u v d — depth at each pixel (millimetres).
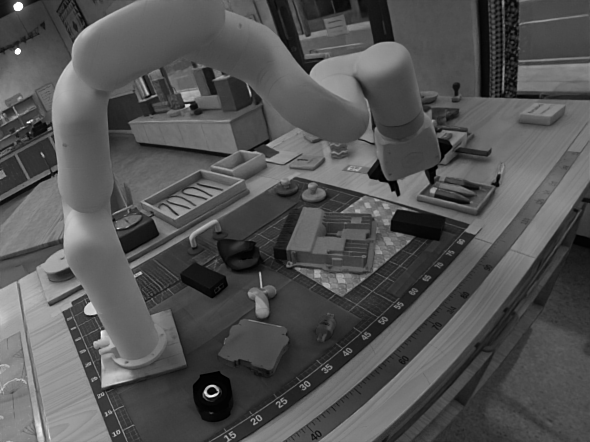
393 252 486
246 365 506
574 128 326
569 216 268
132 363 631
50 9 7327
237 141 3255
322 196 736
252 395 458
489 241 351
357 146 849
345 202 683
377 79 280
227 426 440
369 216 561
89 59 343
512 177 387
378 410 318
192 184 1205
